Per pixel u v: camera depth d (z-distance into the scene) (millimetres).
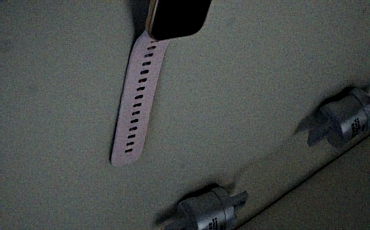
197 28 244
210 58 296
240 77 322
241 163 392
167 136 324
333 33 342
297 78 355
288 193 466
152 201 364
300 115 390
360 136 470
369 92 423
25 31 224
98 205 334
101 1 233
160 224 390
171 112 310
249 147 383
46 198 303
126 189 338
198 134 339
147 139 315
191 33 244
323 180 464
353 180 459
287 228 452
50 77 247
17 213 299
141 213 367
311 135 382
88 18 236
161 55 271
